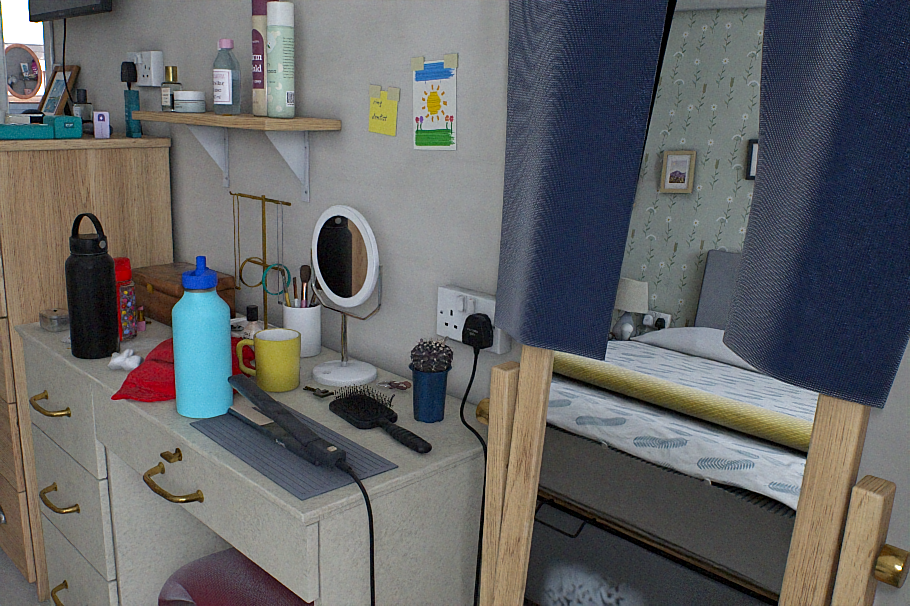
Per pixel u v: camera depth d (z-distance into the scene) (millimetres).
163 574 1672
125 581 1612
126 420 1398
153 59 2028
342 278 1464
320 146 1625
